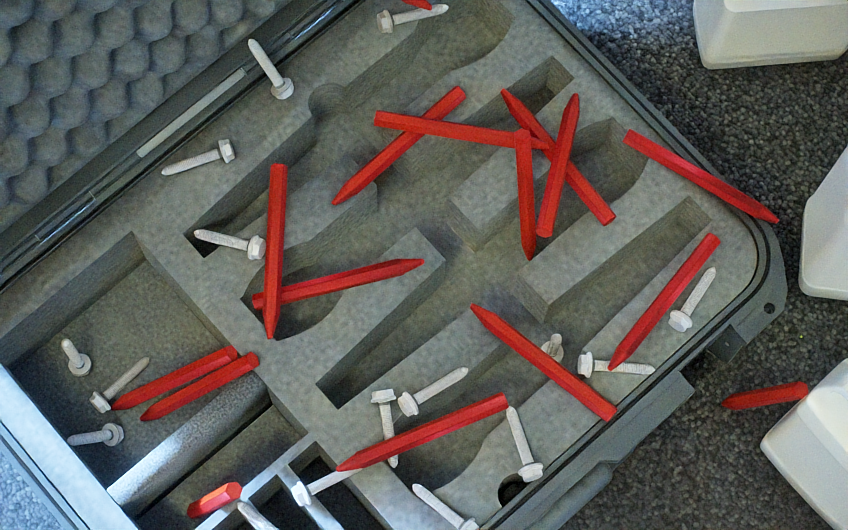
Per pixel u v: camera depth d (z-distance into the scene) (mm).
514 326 1233
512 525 1133
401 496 1139
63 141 1134
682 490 1232
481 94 1221
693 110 1315
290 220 1192
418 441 1136
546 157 1208
